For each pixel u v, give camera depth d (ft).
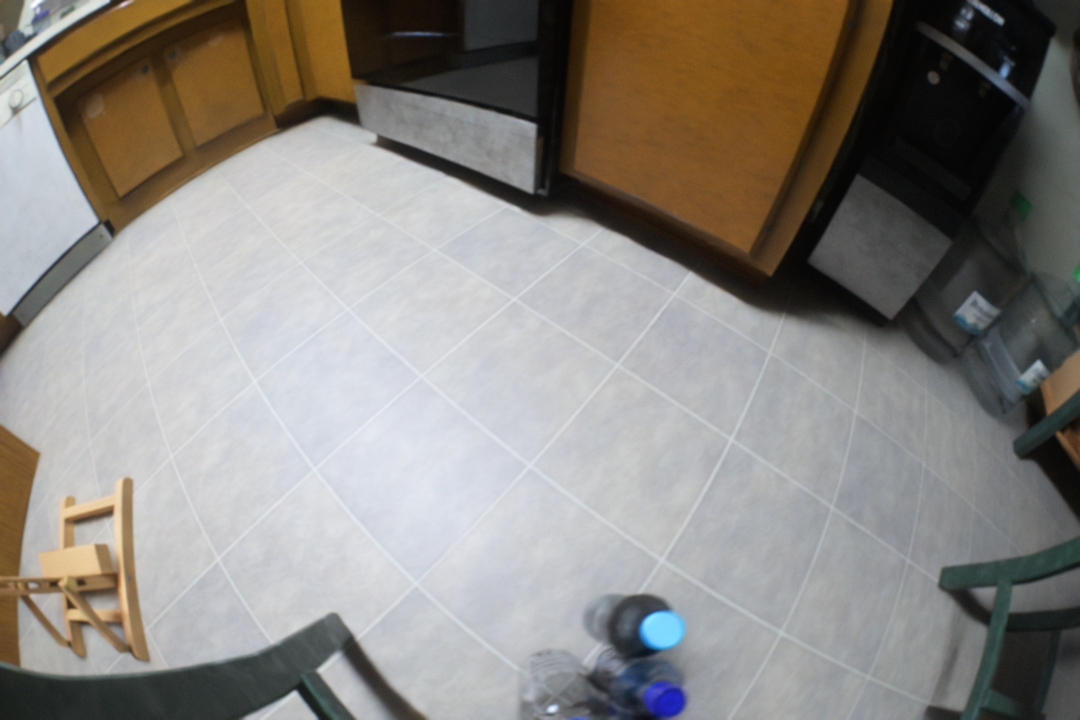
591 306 2.349
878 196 1.832
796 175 1.637
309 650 0.799
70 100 1.510
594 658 1.186
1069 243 1.003
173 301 2.263
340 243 2.668
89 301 2.242
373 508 1.542
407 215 2.893
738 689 1.036
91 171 2.261
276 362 1.987
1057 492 1.145
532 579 1.399
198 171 3.661
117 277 2.456
